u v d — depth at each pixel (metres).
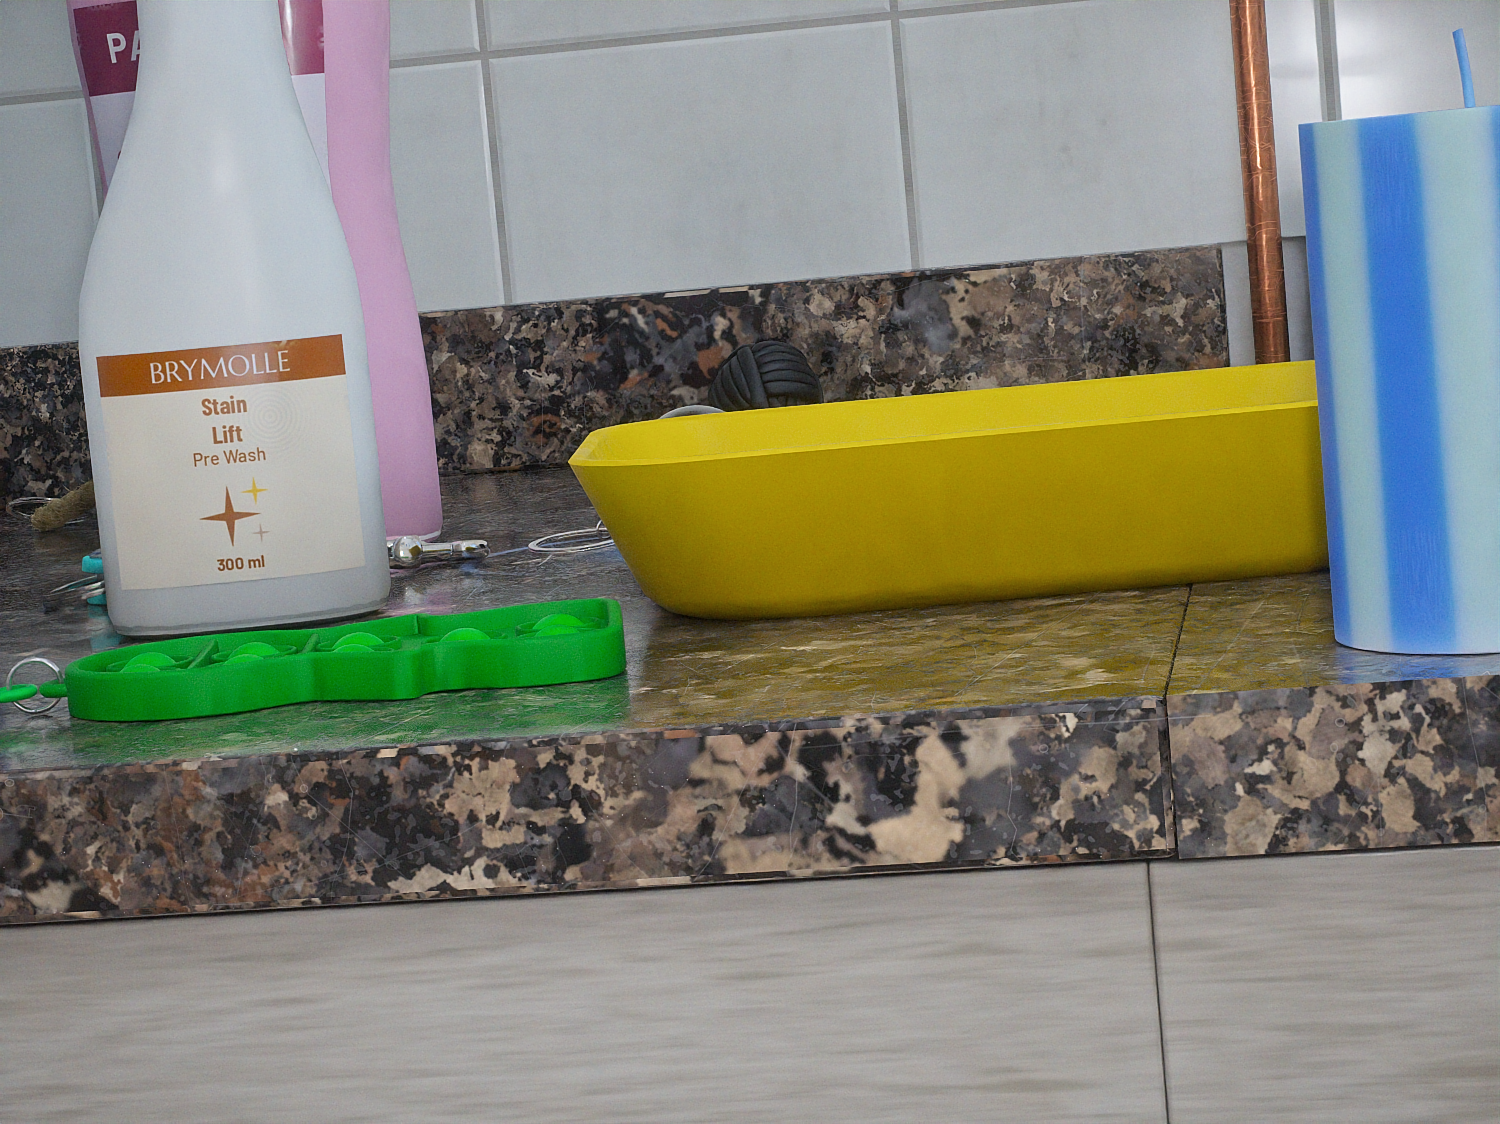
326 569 0.870
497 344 1.289
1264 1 1.224
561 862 0.667
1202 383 0.905
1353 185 0.662
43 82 1.322
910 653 0.730
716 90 1.284
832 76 1.277
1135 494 0.785
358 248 1.022
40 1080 0.710
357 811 0.672
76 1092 0.709
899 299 1.265
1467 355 0.653
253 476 0.864
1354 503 0.674
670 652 0.765
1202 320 1.249
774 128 1.282
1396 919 0.664
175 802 0.677
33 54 1.321
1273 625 0.723
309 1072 0.701
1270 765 0.644
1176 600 0.775
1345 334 0.669
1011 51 1.266
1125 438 0.778
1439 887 0.662
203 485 0.863
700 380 1.279
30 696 0.755
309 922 0.698
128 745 0.701
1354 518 0.674
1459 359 0.654
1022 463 0.781
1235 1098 0.673
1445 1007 0.665
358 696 0.733
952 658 0.717
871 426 0.906
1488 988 0.663
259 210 0.858
